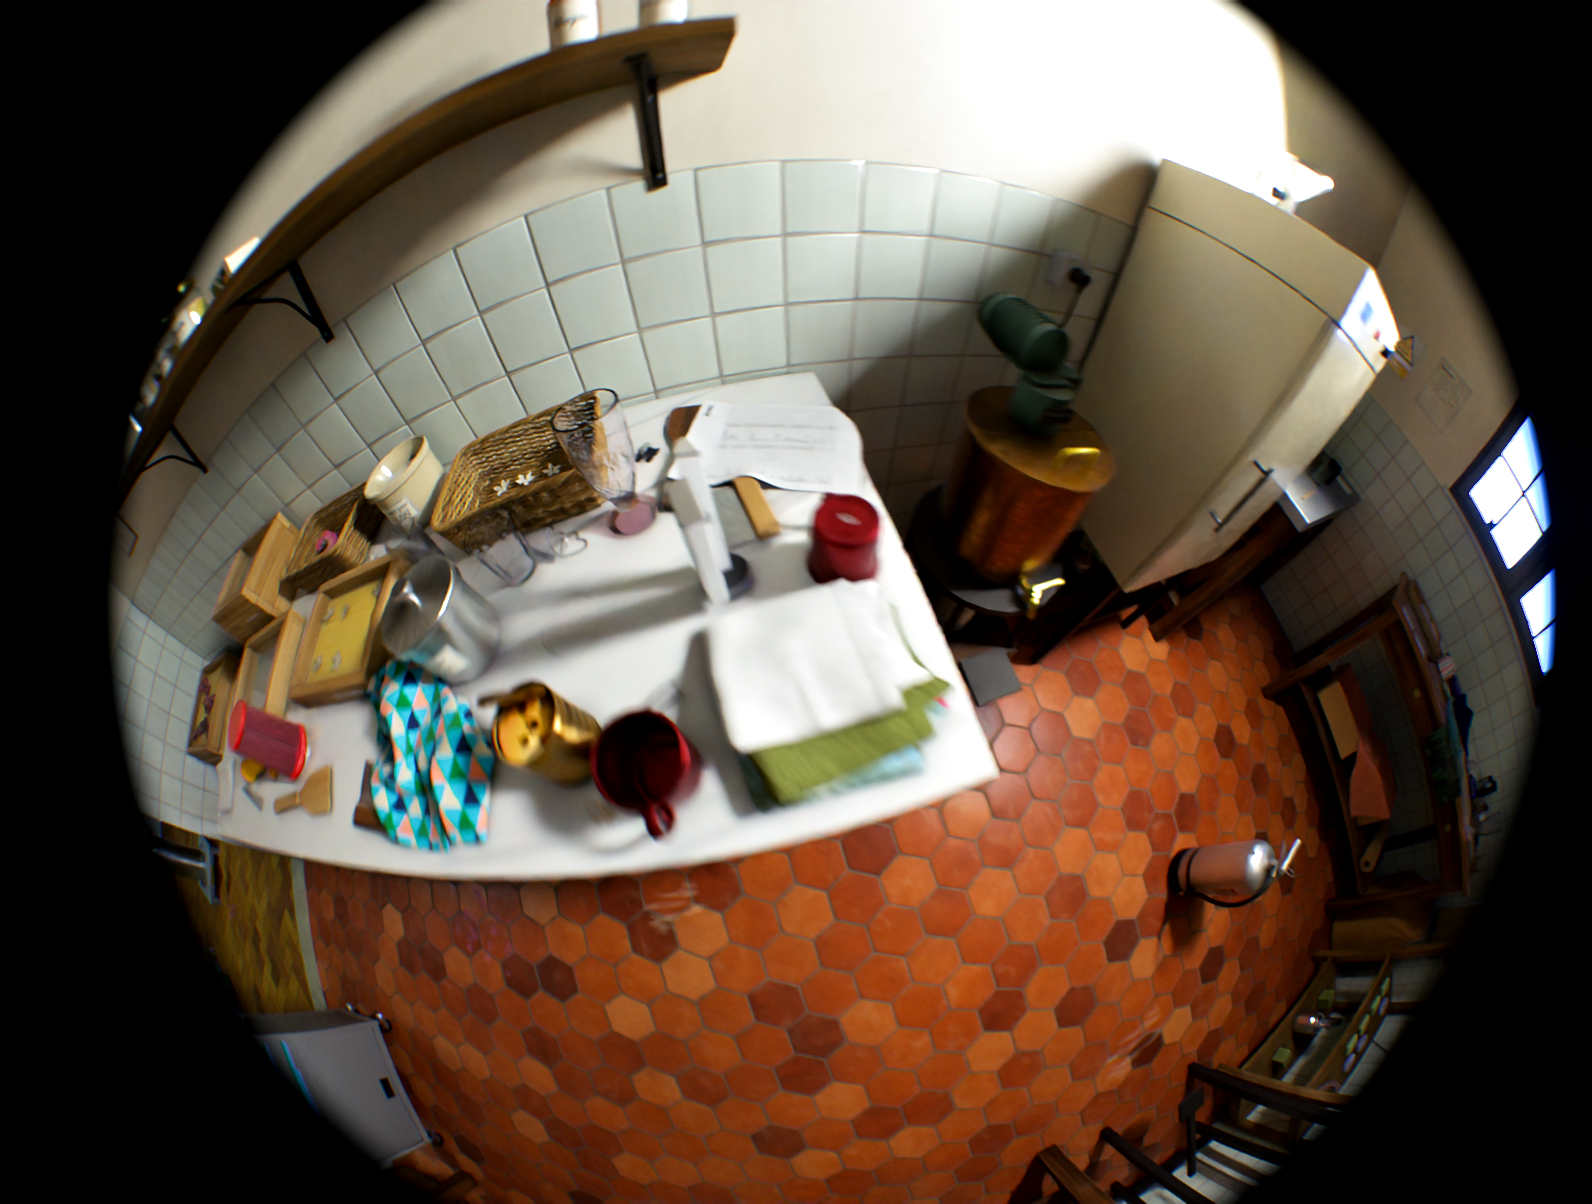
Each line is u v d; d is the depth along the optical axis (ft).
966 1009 2.702
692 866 3.432
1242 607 5.164
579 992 2.564
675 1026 2.524
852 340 2.314
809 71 0.856
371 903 2.368
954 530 2.558
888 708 1.240
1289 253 0.760
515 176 0.873
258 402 0.709
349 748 1.063
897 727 1.255
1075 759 4.025
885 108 1.070
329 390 1.083
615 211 1.253
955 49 0.747
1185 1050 1.863
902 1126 1.940
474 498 1.744
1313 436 1.568
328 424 1.221
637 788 1.177
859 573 1.508
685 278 1.694
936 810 3.792
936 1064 2.371
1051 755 4.064
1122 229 1.688
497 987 2.356
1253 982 2.106
